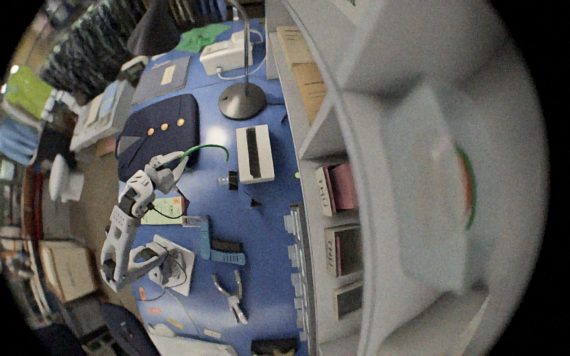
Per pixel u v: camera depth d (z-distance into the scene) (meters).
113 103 0.925
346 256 0.223
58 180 0.833
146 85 0.525
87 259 0.957
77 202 1.277
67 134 1.189
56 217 1.203
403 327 0.056
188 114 0.457
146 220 0.421
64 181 0.958
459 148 0.050
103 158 1.398
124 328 0.380
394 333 0.056
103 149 1.321
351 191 0.186
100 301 0.871
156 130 0.447
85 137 0.896
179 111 0.456
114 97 0.917
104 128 0.898
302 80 0.255
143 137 0.438
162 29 0.187
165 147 0.433
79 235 1.179
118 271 0.163
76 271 0.711
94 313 0.664
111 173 1.355
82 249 0.934
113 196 1.301
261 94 0.492
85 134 0.903
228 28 0.611
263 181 0.448
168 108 0.462
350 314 0.190
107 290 1.049
